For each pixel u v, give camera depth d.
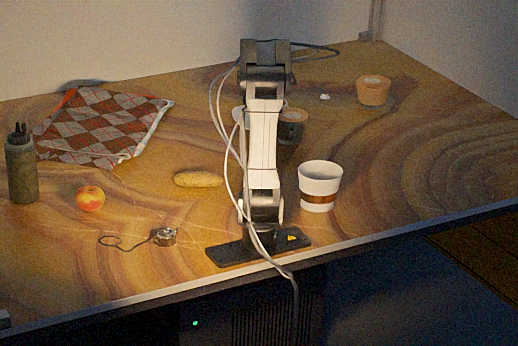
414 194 2.372
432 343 2.769
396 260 3.095
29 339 1.971
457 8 2.802
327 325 2.822
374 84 2.699
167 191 2.352
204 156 2.495
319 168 2.316
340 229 2.239
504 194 2.383
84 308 1.979
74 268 2.089
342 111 2.720
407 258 3.106
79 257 2.122
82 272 2.078
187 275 2.079
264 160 2.069
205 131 2.604
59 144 2.484
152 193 2.343
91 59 2.767
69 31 2.696
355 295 2.941
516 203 2.404
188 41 2.872
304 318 2.607
